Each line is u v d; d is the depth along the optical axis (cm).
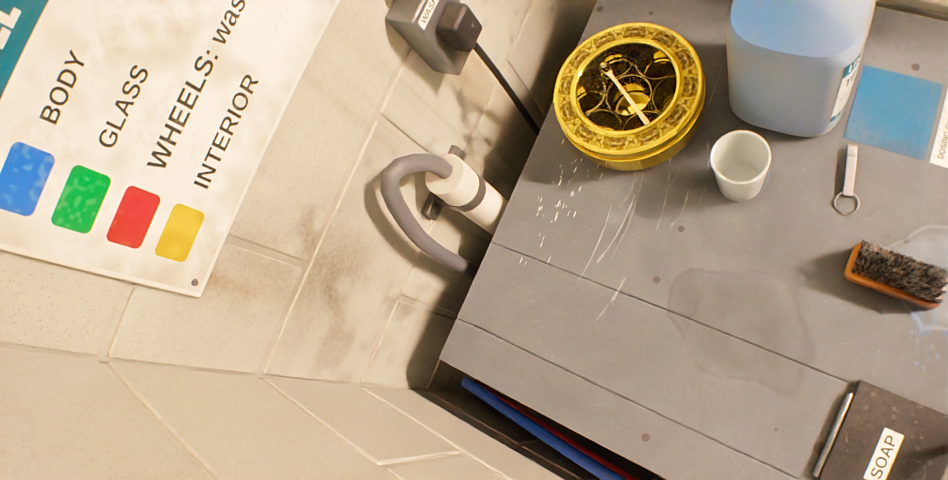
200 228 50.7
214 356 58.2
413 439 67.6
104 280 45.3
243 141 51.2
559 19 92.5
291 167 58.1
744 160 66.3
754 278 63.7
